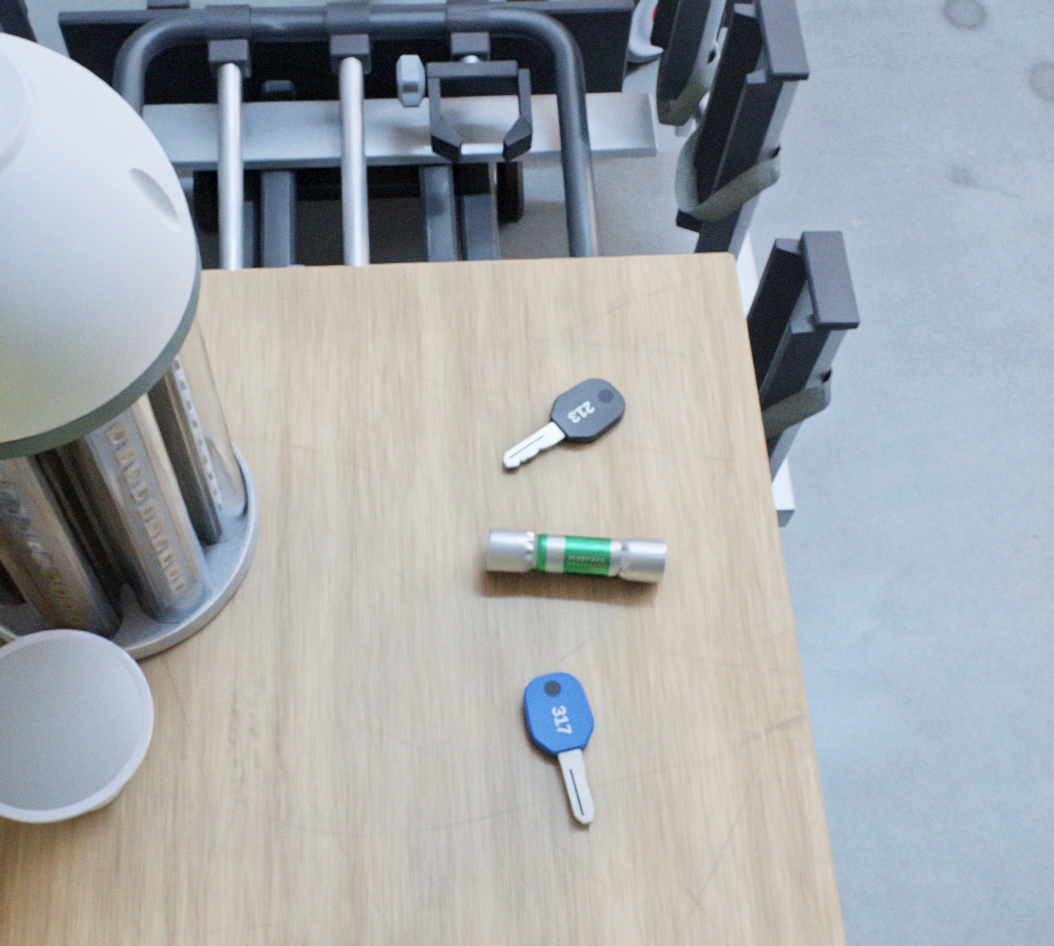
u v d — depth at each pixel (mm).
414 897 429
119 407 343
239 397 499
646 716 456
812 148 1703
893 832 1355
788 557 1473
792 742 454
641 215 1651
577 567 466
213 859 431
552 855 436
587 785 442
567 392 500
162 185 335
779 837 441
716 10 1340
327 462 490
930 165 1699
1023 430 1549
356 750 447
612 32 1527
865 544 1483
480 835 437
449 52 1536
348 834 436
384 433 496
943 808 1367
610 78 1587
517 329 516
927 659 1431
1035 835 1359
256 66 1534
